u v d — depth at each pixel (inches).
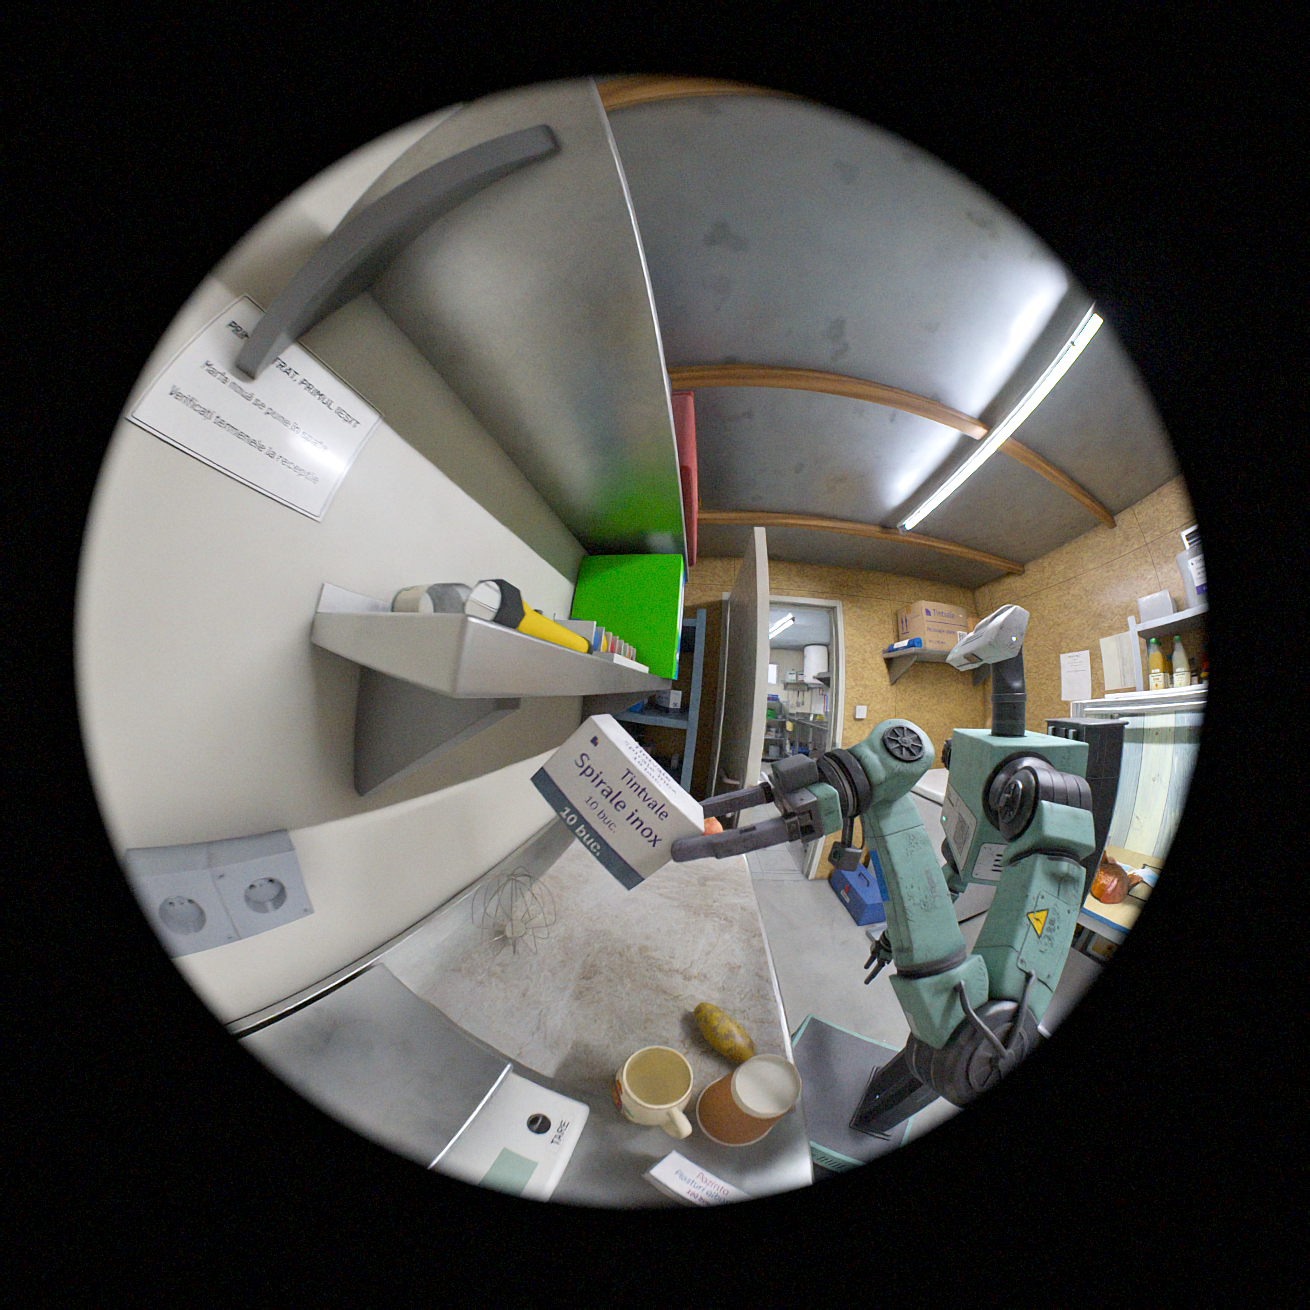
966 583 44.80
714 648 63.19
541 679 4.58
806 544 53.53
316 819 4.34
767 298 11.34
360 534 6.61
